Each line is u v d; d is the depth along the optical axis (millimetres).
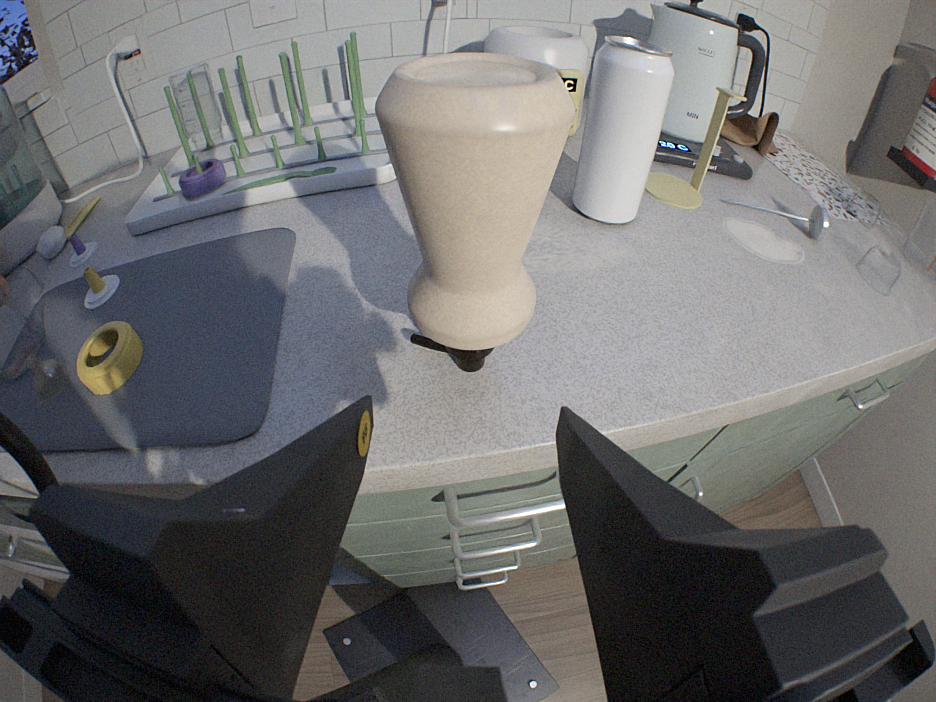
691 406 241
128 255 346
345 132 487
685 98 426
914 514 610
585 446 90
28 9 225
